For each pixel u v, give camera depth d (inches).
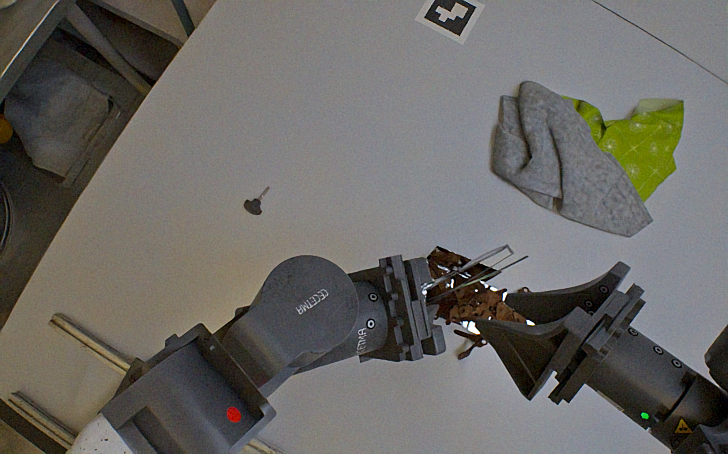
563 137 26.70
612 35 30.68
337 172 27.67
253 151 27.59
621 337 11.80
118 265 25.87
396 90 28.86
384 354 13.42
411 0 30.12
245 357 9.15
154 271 25.95
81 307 25.30
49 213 50.94
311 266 9.88
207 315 25.70
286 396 25.18
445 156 28.27
